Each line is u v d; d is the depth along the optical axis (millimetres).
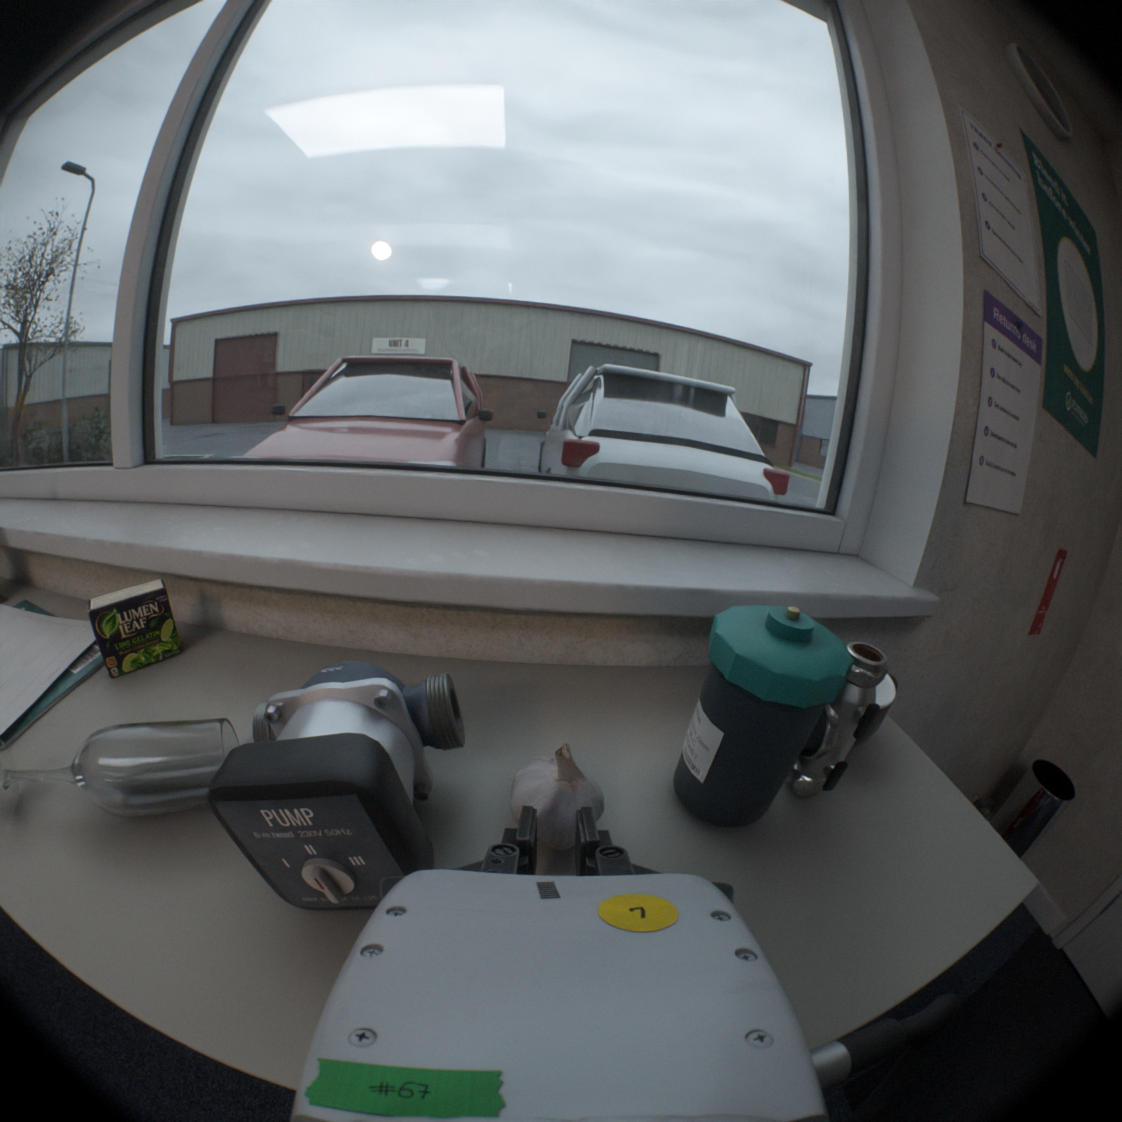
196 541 323
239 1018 74
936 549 435
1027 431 392
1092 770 497
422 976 54
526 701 352
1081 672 639
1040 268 302
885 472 505
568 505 484
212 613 360
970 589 473
